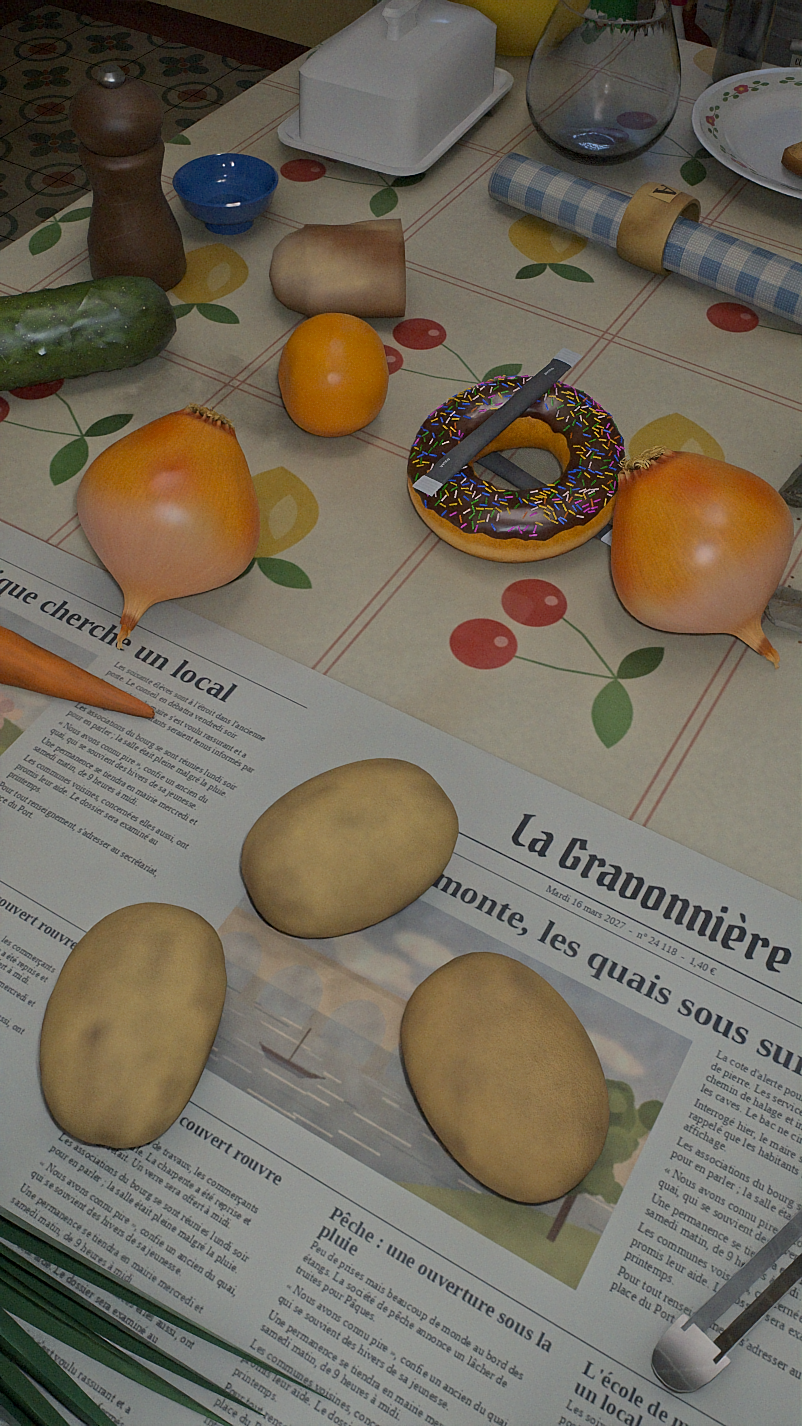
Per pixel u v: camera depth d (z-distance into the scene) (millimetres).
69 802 488
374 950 451
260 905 439
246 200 756
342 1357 366
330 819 431
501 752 510
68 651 537
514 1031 386
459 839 482
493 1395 361
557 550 564
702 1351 363
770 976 448
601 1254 386
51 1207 391
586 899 467
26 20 2664
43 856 473
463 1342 370
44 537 583
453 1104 381
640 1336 372
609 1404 360
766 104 856
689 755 512
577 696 530
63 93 2448
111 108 627
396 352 680
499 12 875
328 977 444
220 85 2482
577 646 548
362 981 443
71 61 2540
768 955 454
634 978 447
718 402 660
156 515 499
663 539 502
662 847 482
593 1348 369
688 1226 392
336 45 782
